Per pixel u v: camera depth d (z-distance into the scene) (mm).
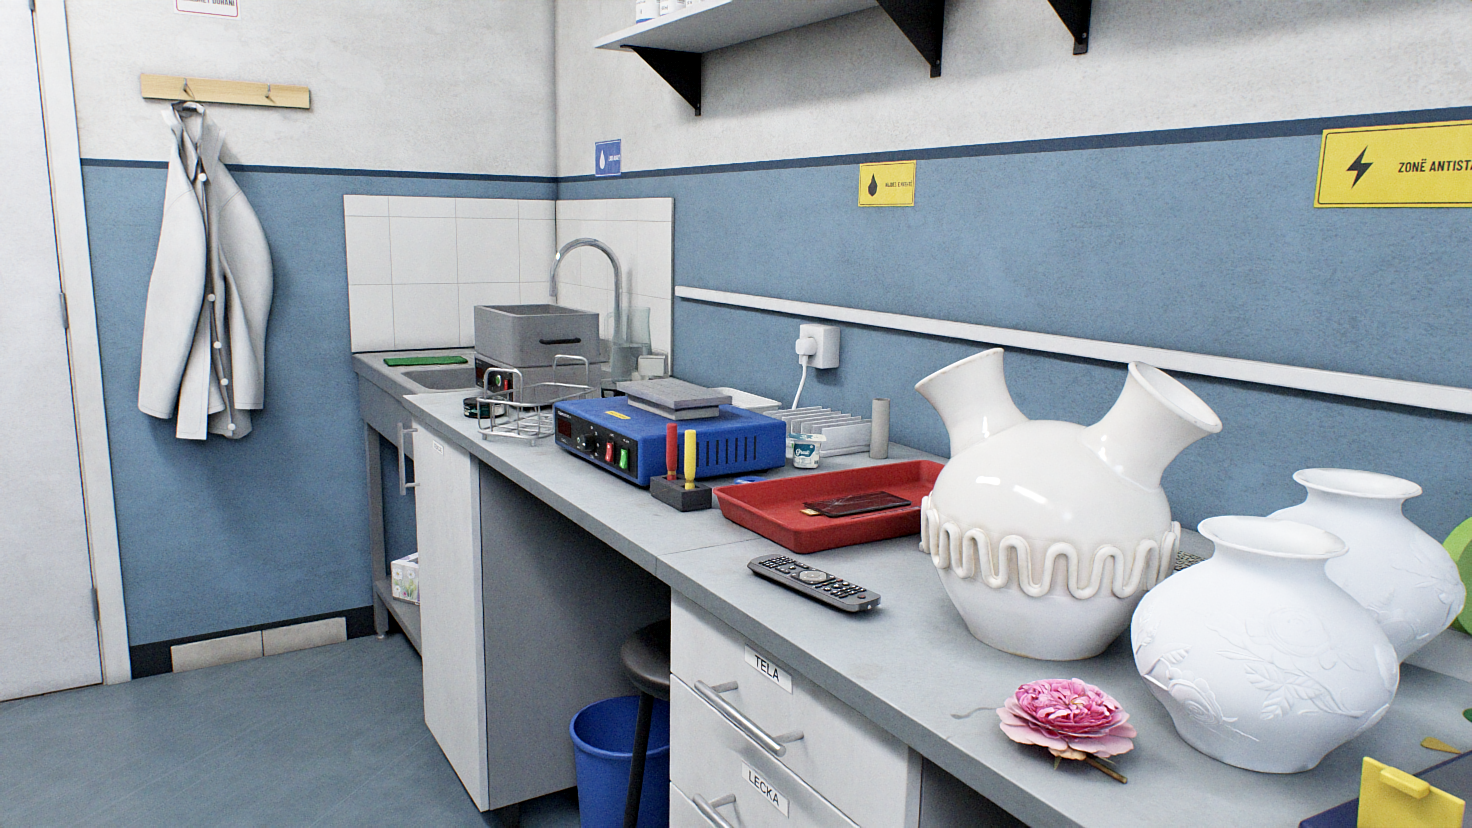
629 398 1768
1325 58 1190
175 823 2197
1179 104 1356
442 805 2281
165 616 2886
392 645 3128
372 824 2206
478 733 2084
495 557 2036
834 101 1993
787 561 1168
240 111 2767
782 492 1465
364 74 2912
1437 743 816
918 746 843
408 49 2961
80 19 2550
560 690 2164
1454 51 1077
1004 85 1615
